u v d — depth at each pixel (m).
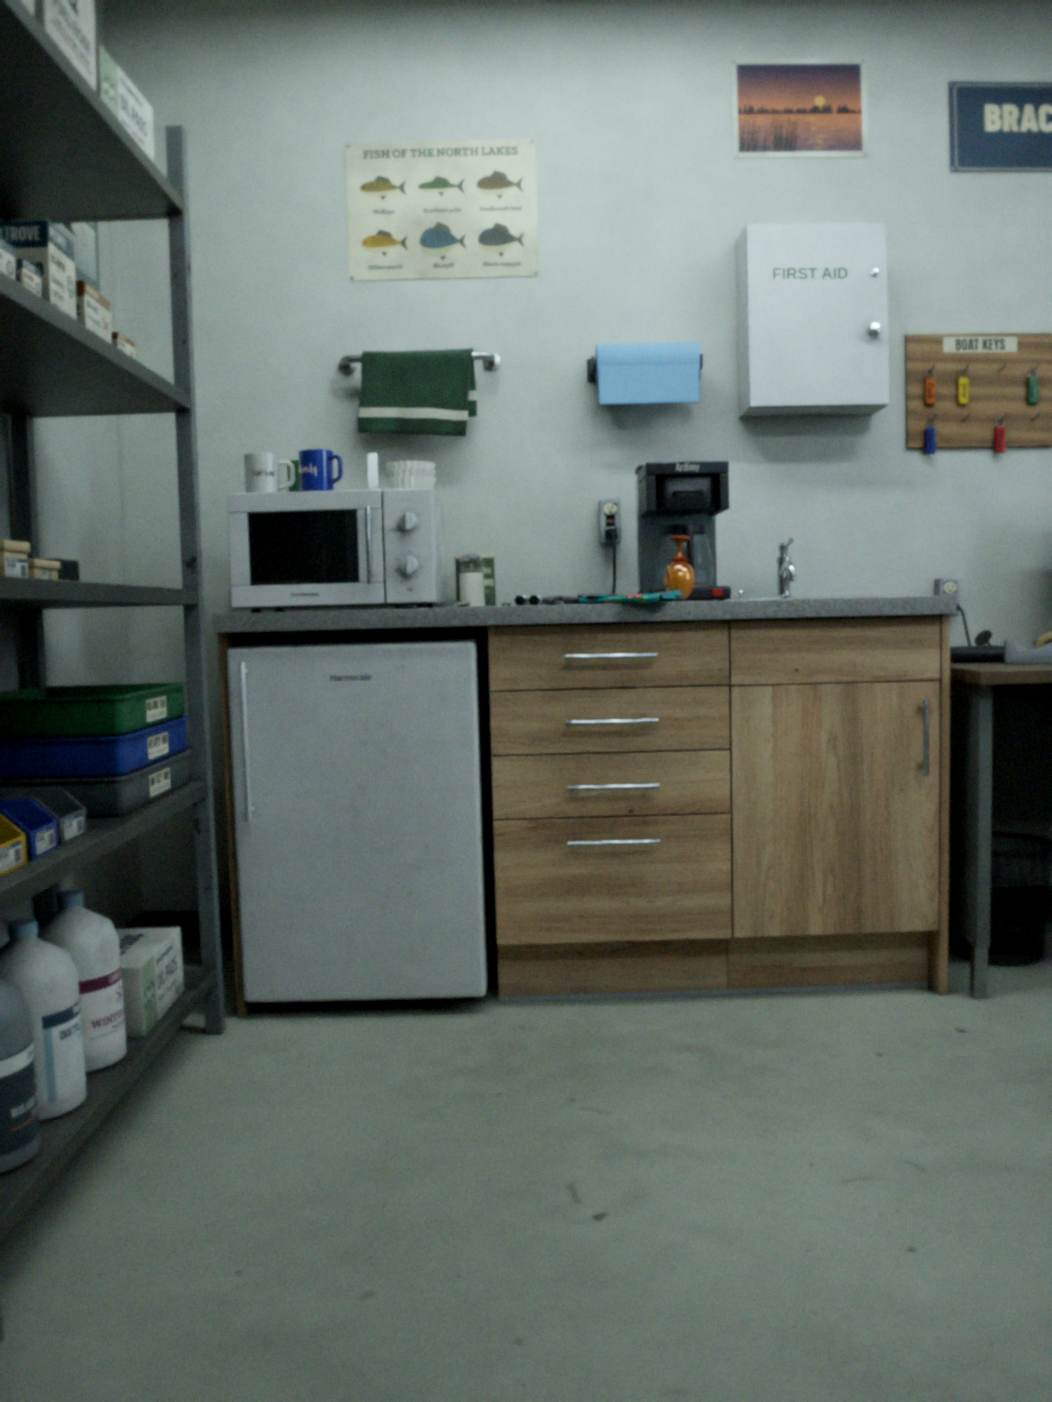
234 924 2.508
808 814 2.500
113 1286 1.484
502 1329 1.381
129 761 1.981
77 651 2.682
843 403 2.850
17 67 1.641
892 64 2.930
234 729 2.448
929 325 2.984
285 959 2.488
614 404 2.993
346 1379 1.291
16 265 1.571
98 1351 1.345
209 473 2.997
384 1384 1.281
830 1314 1.389
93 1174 1.797
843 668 2.476
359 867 2.474
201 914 2.393
